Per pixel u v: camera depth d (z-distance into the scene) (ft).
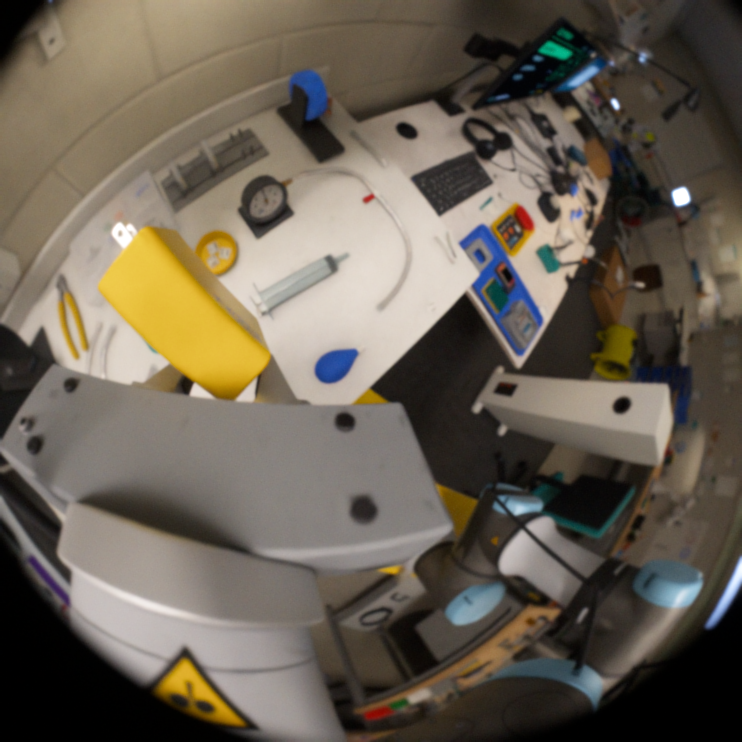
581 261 2.071
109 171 0.704
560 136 3.396
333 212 1.340
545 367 5.653
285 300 1.193
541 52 1.043
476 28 1.529
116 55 0.284
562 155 3.235
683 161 6.597
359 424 0.228
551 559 0.464
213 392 0.271
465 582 0.636
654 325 8.364
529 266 2.398
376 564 0.169
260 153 1.216
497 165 2.256
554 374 5.766
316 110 1.104
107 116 0.479
